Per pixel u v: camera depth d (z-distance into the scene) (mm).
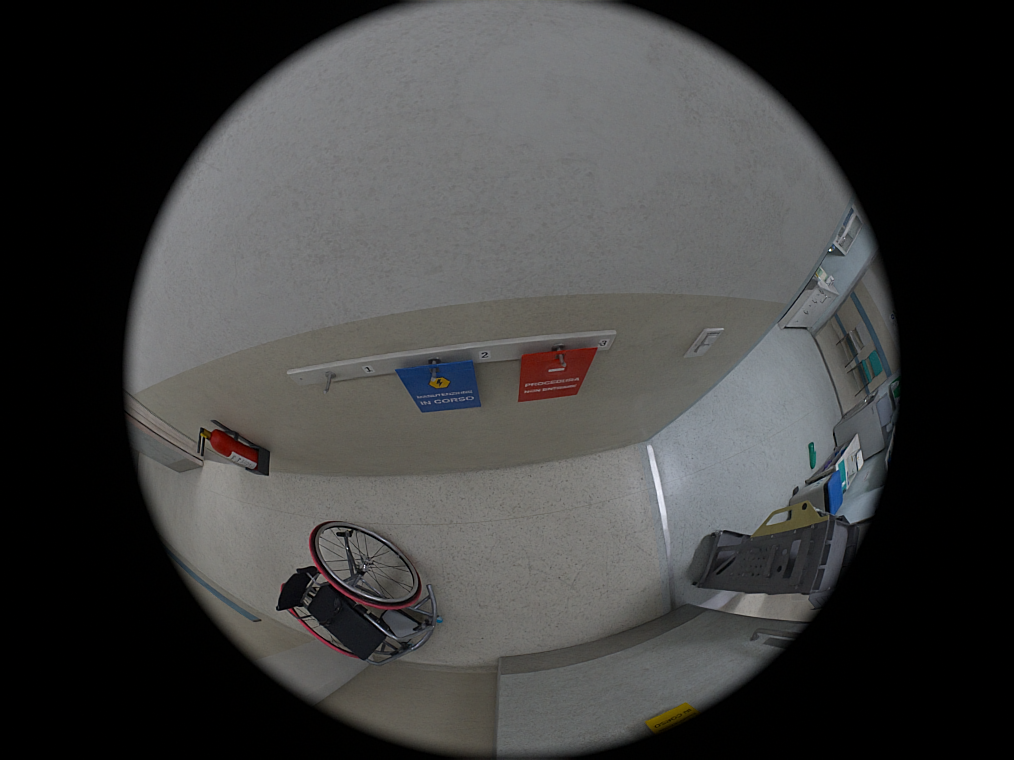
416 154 227
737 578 811
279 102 90
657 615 1089
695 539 1330
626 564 1301
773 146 155
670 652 614
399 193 267
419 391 616
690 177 262
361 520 1396
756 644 295
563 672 732
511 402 817
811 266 376
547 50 123
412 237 328
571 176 278
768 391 1841
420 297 426
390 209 283
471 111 192
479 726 345
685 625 816
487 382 696
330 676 435
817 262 357
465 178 268
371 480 1525
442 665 928
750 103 109
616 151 243
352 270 349
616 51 113
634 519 1437
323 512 1386
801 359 2046
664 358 716
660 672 482
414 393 621
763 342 2113
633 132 215
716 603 1040
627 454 1635
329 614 692
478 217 320
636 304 507
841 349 2240
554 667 801
